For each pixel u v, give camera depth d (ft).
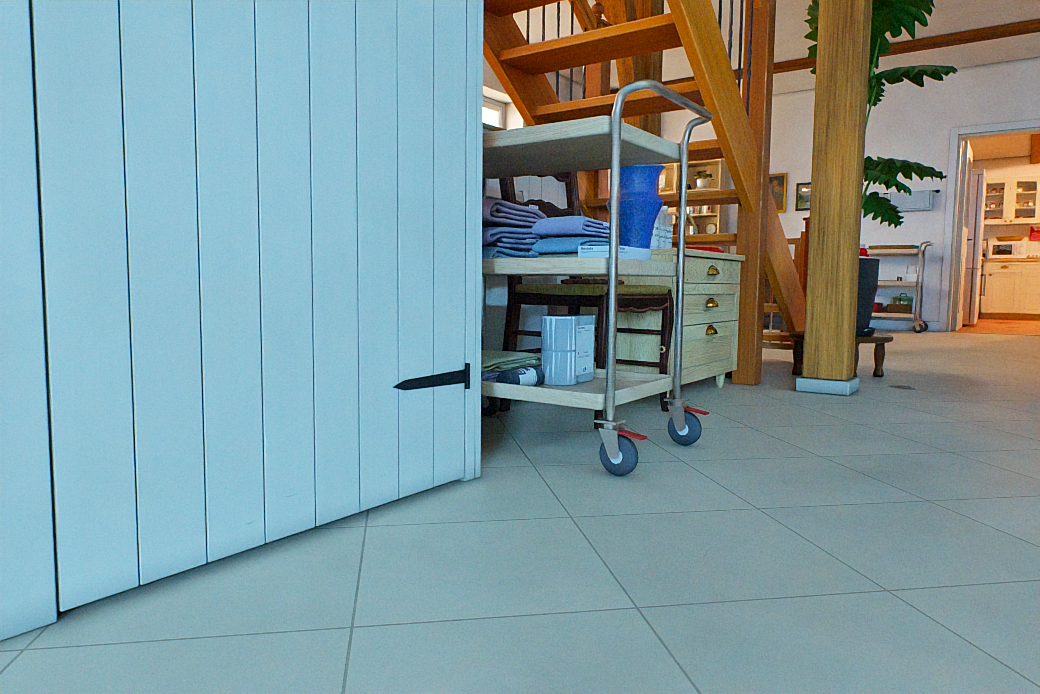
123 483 3.336
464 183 5.216
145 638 3.009
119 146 3.235
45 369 3.046
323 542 4.138
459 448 5.344
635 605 3.368
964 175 24.613
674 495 5.138
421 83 4.793
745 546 4.147
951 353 16.563
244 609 3.284
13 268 2.924
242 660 2.843
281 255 3.971
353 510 4.516
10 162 2.894
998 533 4.413
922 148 24.703
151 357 3.410
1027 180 34.804
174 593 3.444
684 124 29.623
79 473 3.176
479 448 5.544
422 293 4.919
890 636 3.095
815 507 4.894
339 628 3.114
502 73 10.051
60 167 3.044
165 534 3.517
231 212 3.708
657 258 8.752
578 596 3.459
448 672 2.772
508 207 6.837
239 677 2.721
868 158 12.127
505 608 3.323
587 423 7.762
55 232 3.043
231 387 3.766
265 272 3.894
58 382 3.086
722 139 9.675
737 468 5.917
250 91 3.757
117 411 3.295
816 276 10.104
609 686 2.687
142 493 3.412
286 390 4.050
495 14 9.773
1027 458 6.375
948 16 19.380
